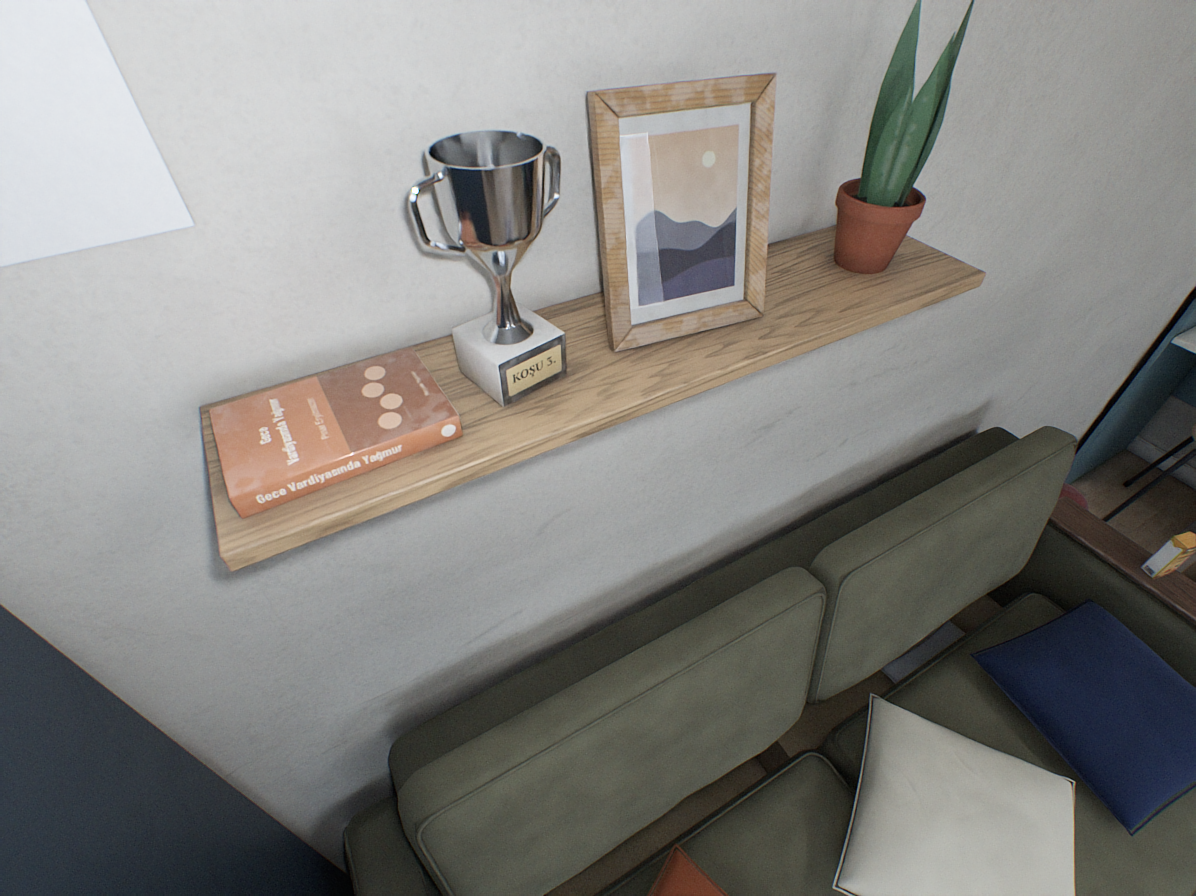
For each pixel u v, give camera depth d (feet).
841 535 3.982
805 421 3.450
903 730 3.820
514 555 2.823
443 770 2.676
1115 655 4.118
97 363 1.468
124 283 1.396
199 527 1.889
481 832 2.691
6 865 1.260
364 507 1.408
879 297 2.098
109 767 1.758
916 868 3.256
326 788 3.259
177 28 1.181
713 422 2.983
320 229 1.540
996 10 2.253
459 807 2.610
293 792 3.116
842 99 2.143
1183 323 5.882
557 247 1.926
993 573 4.597
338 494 1.422
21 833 1.335
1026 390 5.069
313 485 1.413
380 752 3.315
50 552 1.695
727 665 3.133
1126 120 3.217
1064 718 3.898
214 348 1.586
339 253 1.600
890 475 4.664
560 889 4.463
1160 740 3.738
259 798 2.991
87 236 1.305
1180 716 3.830
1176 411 7.691
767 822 3.729
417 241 1.686
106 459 1.618
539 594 3.144
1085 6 2.491
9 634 1.555
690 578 3.963
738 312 1.935
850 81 2.111
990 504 3.915
